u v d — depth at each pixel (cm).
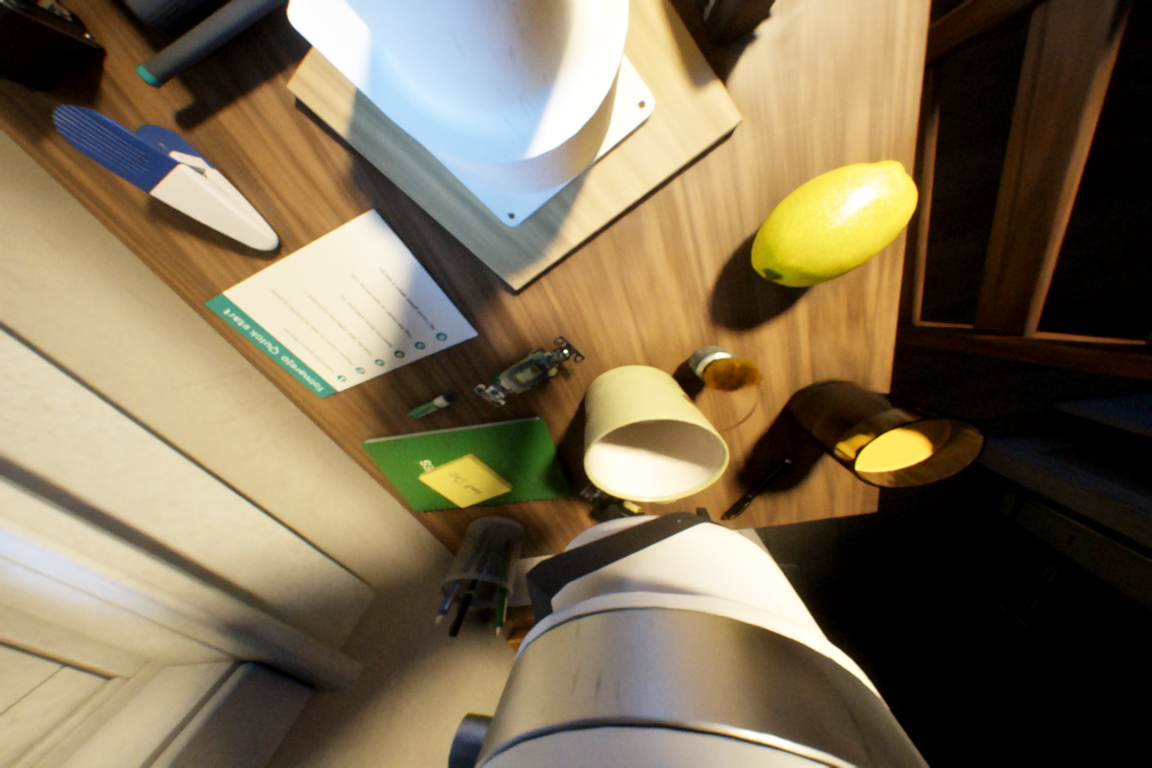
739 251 25.1
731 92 20.2
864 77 19.7
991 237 30.7
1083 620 114.9
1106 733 148.3
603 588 8.2
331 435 36.5
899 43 18.9
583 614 6.5
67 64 20.0
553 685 5.3
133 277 27.7
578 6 12.8
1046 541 116.6
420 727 36.9
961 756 150.0
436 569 47.6
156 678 25.6
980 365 106.2
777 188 22.8
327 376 32.1
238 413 31.3
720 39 18.3
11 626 21.3
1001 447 117.5
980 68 69.2
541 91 14.1
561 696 5.0
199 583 22.4
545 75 13.4
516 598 53.1
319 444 37.8
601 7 13.1
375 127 20.9
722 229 24.3
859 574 173.7
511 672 6.7
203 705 22.9
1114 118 72.9
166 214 24.8
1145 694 128.0
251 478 30.4
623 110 19.8
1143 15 64.5
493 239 24.3
